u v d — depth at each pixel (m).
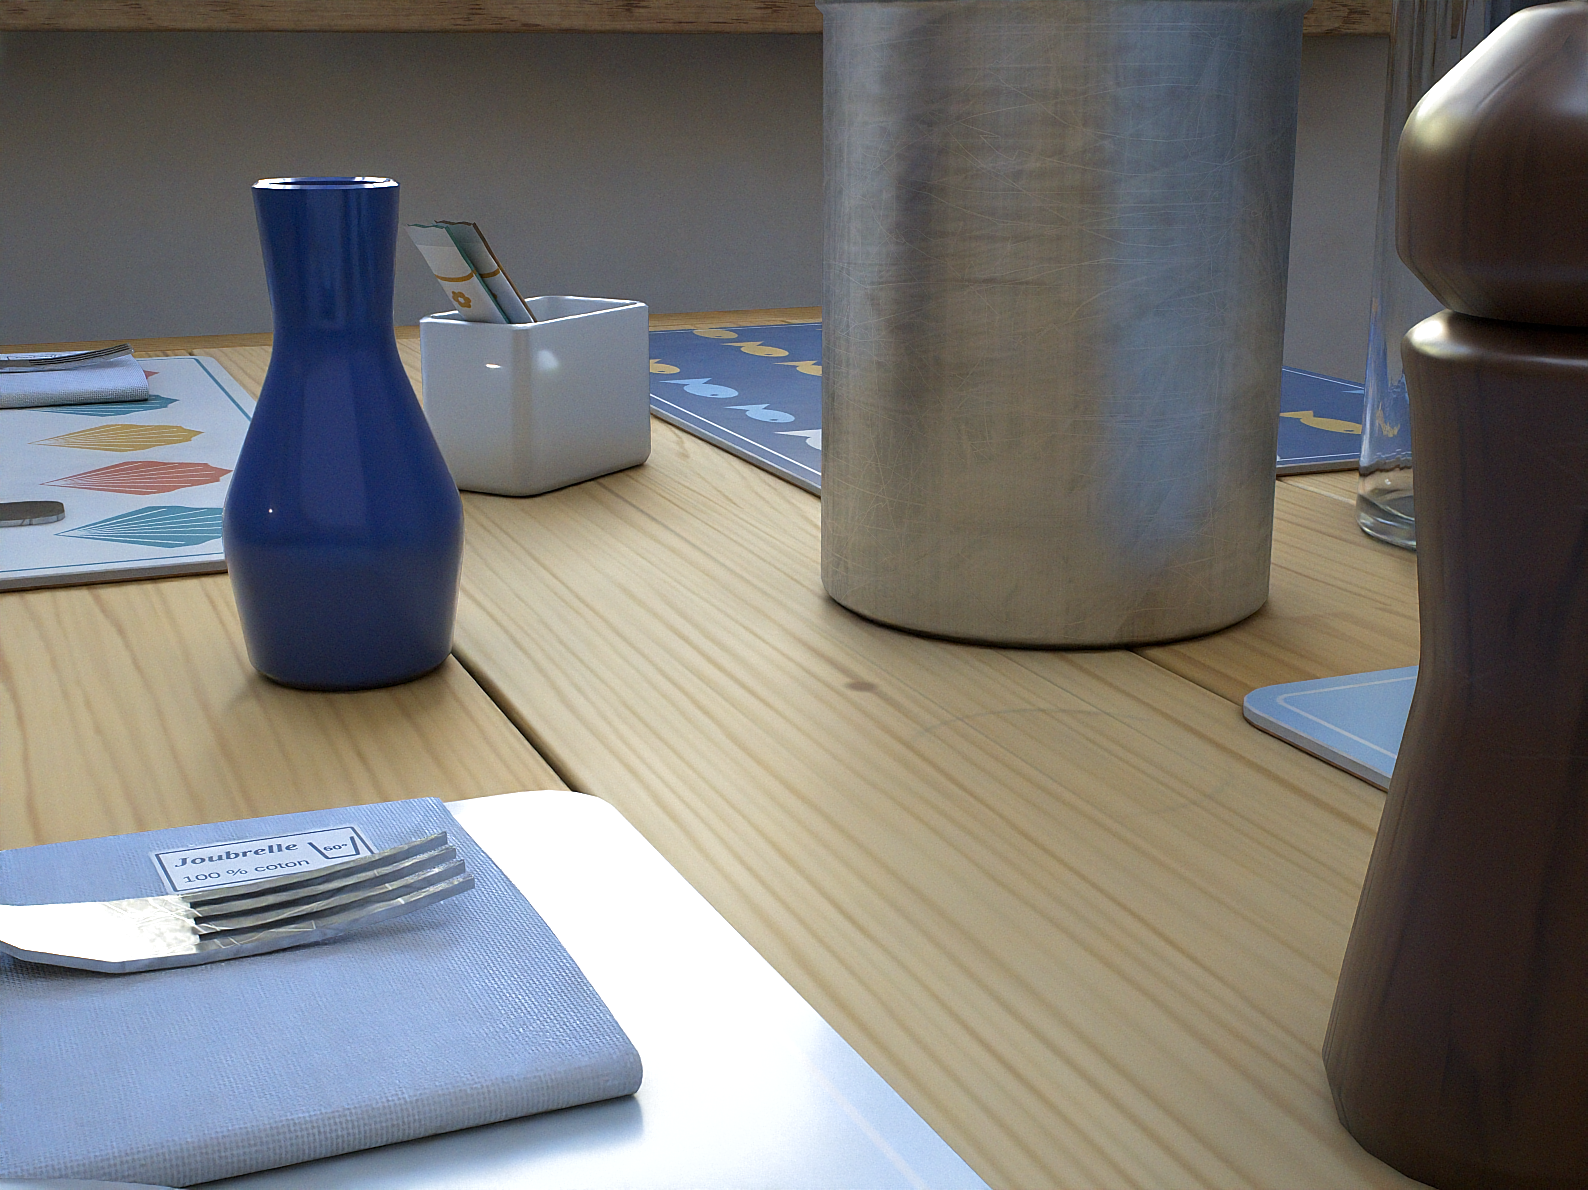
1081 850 0.373
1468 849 0.256
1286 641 0.504
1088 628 0.492
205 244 1.141
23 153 1.096
